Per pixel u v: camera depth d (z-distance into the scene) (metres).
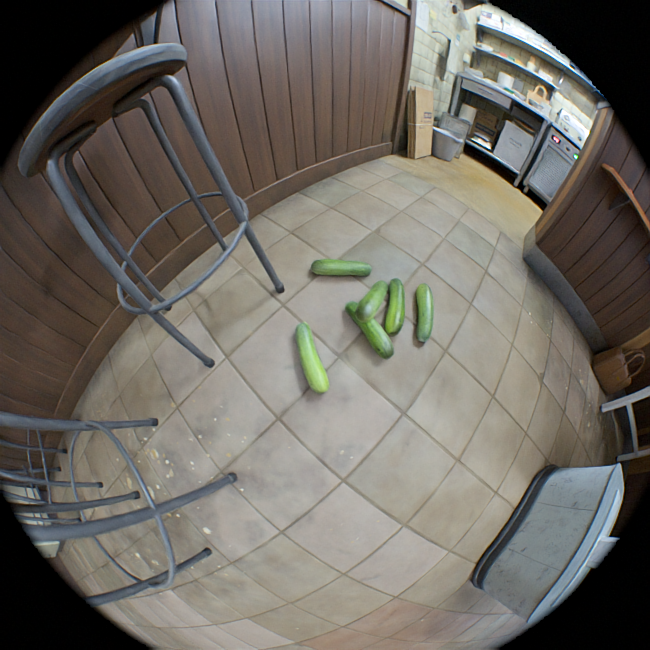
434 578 0.219
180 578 0.193
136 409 0.419
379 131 0.776
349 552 0.291
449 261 0.605
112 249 0.352
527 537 0.152
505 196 0.894
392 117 0.732
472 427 0.400
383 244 0.628
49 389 0.257
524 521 0.206
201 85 0.211
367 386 0.455
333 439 0.410
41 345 0.210
